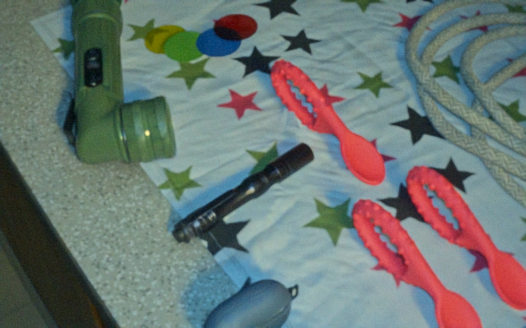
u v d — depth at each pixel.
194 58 0.702
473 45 0.711
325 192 0.609
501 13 0.745
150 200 0.605
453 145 0.642
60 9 0.767
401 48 0.725
